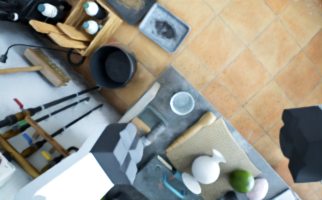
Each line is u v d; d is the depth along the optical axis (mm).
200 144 529
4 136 510
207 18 1226
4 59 737
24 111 622
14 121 582
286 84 1301
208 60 1296
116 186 586
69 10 1260
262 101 1344
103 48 1129
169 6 1221
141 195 589
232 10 1201
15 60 906
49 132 730
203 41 1266
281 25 1201
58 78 973
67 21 1082
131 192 588
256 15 1198
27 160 560
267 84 1311
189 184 491
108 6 1241
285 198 555
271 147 1433
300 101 1326
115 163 57
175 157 544
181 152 539
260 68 1286
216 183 560
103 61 1302
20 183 485
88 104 1188
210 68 1309
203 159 487
